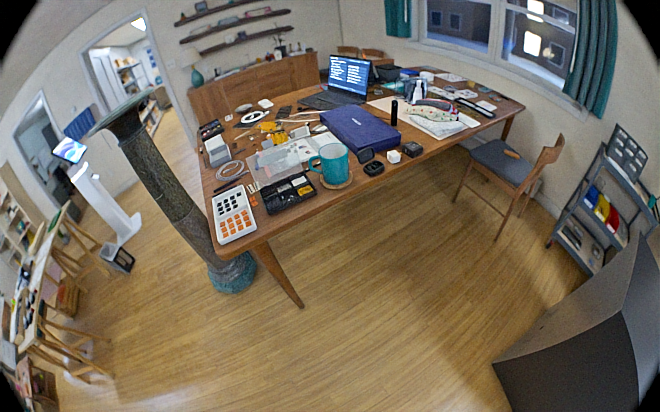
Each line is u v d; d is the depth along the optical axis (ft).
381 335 3.319
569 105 2.601
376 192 5.465
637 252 0.670
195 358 3.167
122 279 4.393
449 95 3.500
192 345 3.340
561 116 2.969
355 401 2.639
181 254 4.818
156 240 5.220
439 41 5.358
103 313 3.647
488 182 5.315
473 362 2.693
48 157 7.650
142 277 4.421
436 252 4.197
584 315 1.170
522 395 1.682
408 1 4.592
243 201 2.110
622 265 0.922
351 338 3.349
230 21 5.762
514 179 3.265
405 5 4.599
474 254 4.021
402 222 4.786
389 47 6.770
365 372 2.943
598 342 0.702
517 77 3.553
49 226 2.702
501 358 2.398
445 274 3.860
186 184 6.766
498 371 2.327
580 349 0.920
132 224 5.799
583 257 2.793
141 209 6.292
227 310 3.833
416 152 2.247
